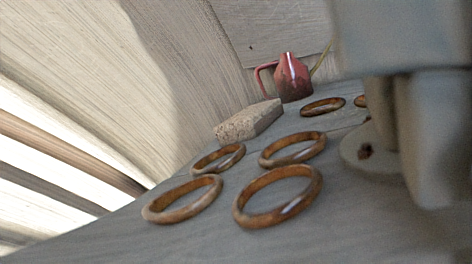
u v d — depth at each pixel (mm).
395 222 140
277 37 420
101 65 416
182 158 535
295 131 271
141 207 180
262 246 132
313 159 205
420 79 68
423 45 60
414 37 57
